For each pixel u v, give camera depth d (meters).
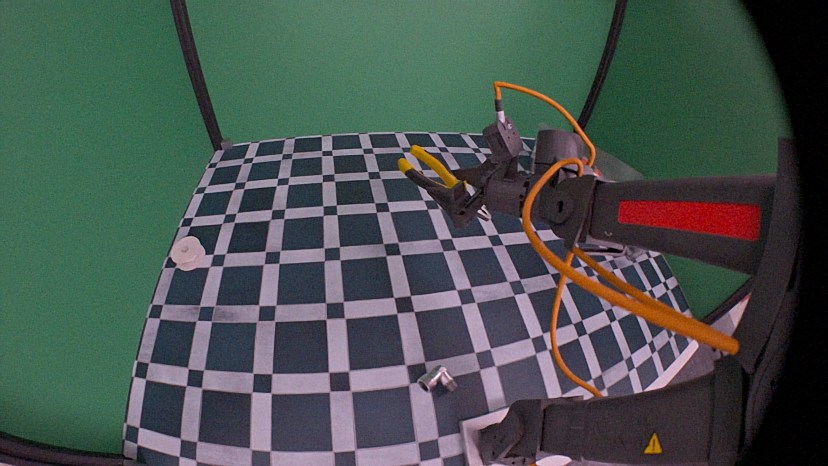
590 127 0.690
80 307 0.252
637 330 0.314
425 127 0.785
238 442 0.280
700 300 0.257
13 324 0.134
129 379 0.318
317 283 0.453
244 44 0.557
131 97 0.365
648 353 0.274
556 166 0.208
